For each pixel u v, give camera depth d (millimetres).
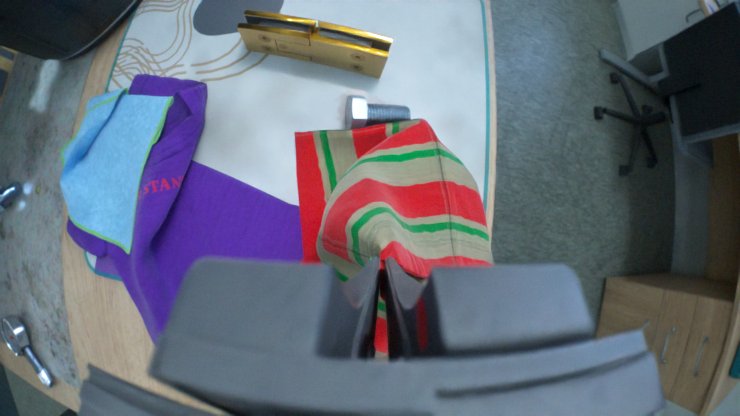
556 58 1127
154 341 220
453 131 266
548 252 1096
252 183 243
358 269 216
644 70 1212
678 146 725
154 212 199
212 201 233
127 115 217
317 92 251
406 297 82
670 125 1266
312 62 250
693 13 637
